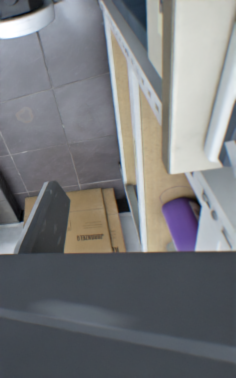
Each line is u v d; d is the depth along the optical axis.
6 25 0.767
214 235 0.242
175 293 0.065
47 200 0.147
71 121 1.173
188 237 0.624
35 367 0.075
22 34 0.770
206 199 0.237
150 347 0.063
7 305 0.093
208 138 0.190
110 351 0.067
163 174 0.660
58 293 0.085
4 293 0.098
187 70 0.167
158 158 0.629
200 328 0.058
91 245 1.259
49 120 1.187
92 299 0.077
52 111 1.154
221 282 0.061
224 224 0.211
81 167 1.348
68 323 0.077
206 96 0.176
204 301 0.061
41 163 1.372
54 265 0.093
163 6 0.162
